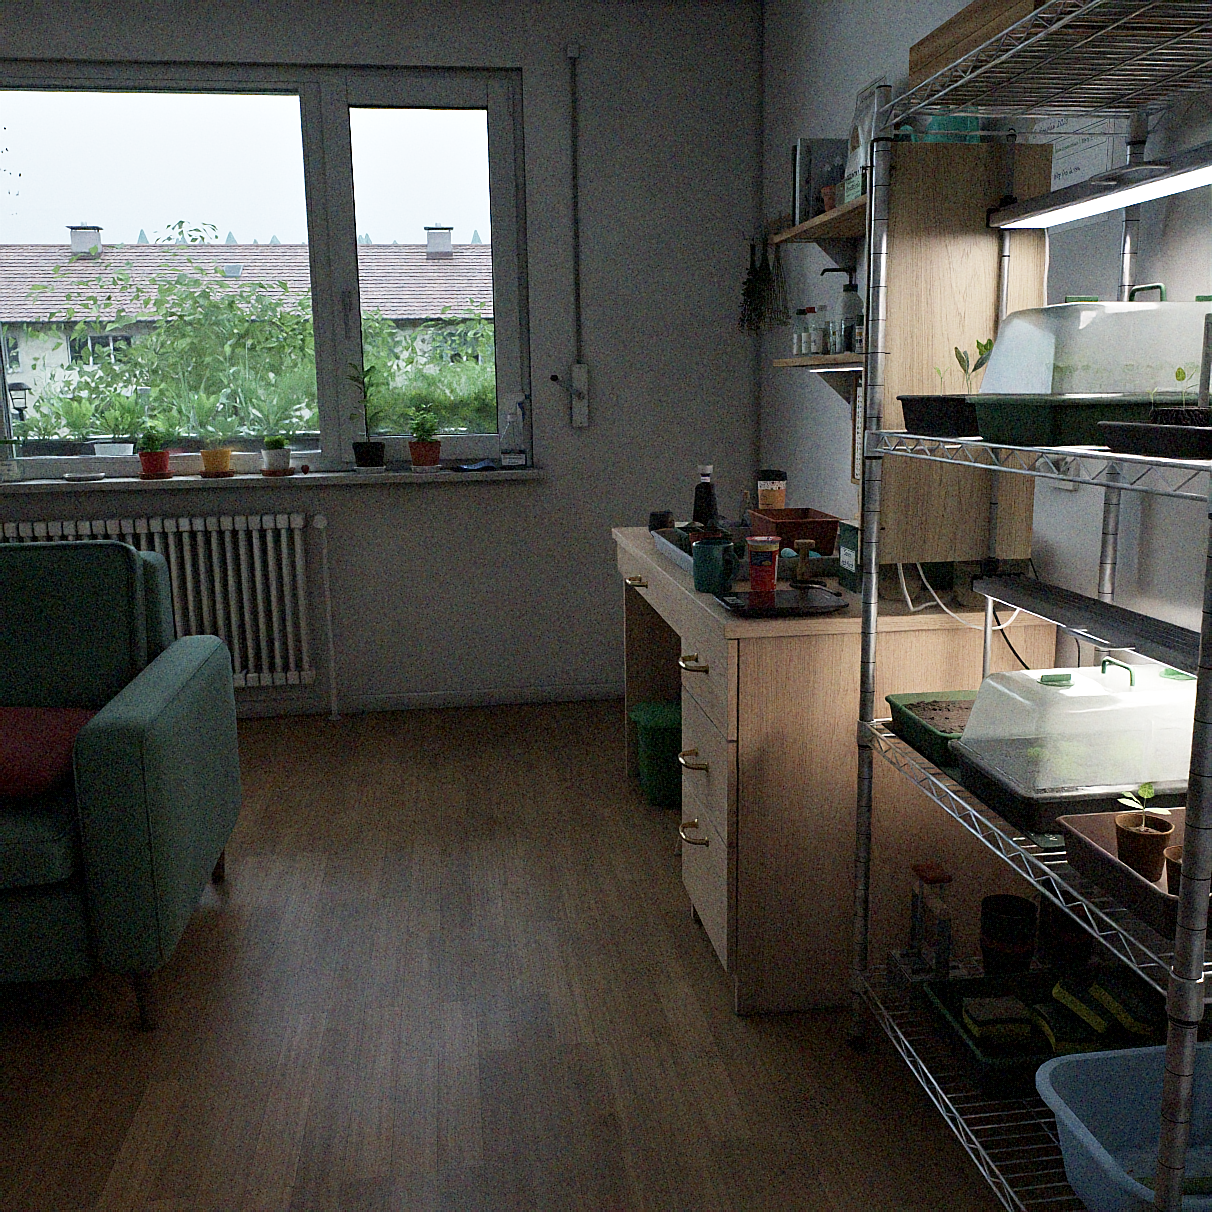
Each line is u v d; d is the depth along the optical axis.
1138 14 1.329
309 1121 1.870
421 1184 1.718
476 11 3.853
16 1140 1.834
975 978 1.844
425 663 4.237
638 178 4.023
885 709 2.087
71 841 2.015
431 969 2.352
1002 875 2.183
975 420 1.592
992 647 2.093
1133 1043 1.701
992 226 1.787
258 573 3.978
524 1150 1.791
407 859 2.902
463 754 3.722
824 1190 1.692
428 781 3.473
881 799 2.119
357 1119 1.873
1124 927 2.016
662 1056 2.035
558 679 4.317
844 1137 1.810
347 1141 1.819
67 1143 1.825
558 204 4.002
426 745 3.822
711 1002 2.210
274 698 4.185
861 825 1.971
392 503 4.114
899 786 2.119
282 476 3.914
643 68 3.958
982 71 1.420
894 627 2.048
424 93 3.895
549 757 3.679
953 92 1.649
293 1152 1.795
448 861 2.885
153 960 2.057
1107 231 1.980
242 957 2.414
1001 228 1.796
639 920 2.552
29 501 3.946
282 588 4.117
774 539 2.234
